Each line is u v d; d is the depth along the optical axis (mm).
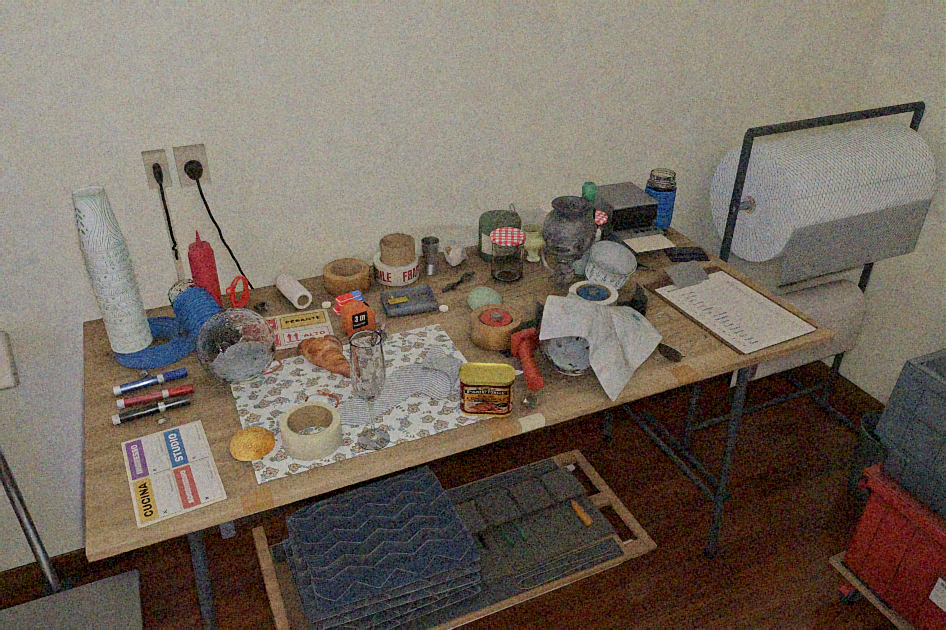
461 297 1753
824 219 1889
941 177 2153
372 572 1727
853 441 2469
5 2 1334
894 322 2398
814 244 1956
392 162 1793
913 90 2175
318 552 1783
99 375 1487
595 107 1951
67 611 1832
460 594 1855
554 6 1766
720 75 2067
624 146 2052
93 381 1470
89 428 1352
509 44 1767
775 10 2035
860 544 1831
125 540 1136
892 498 1696
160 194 1601
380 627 1775
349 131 1711
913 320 2334
